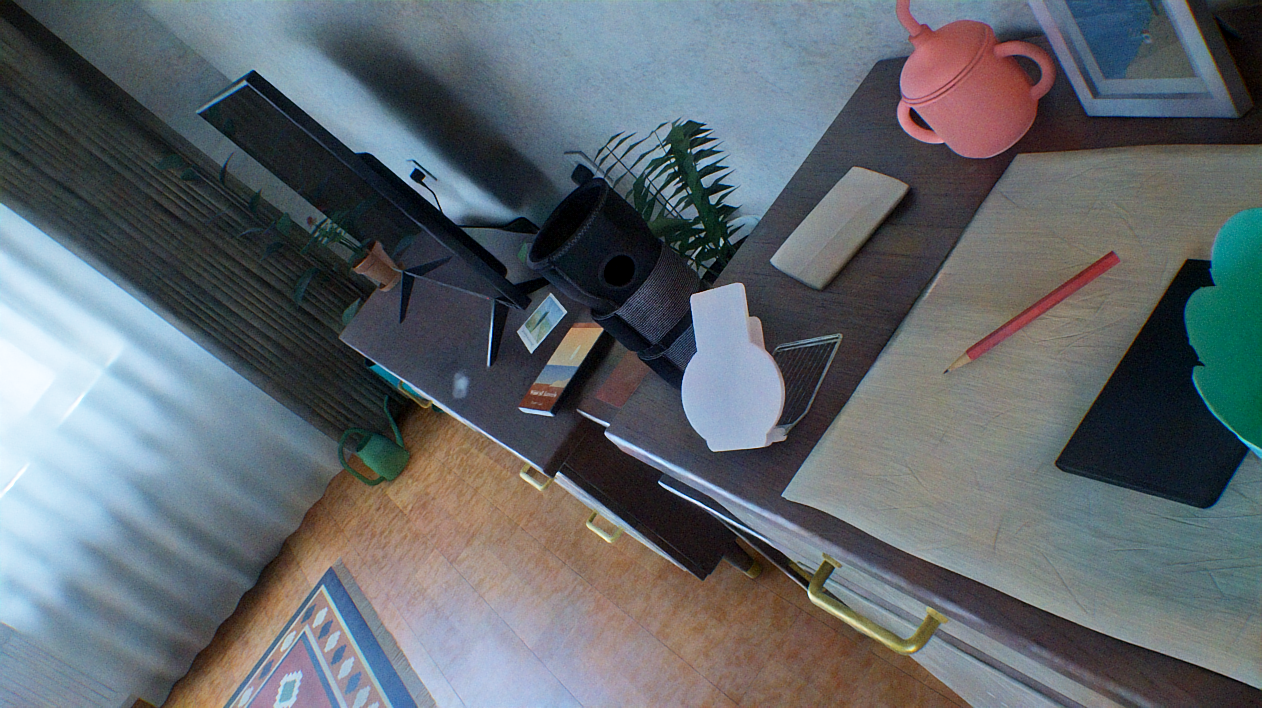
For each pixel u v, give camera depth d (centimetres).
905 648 82.0
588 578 272.8
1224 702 51.6
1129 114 81.5
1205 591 55.1
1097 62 81.4
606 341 213.2
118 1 415.6
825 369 90.1
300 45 301.4
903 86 90.2
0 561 408.2
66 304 408.4
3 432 403.5
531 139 237.2
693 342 99.2
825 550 79.6
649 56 161.3
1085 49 81.5
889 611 103.1
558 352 222.4
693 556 214.5
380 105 302.1
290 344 423.6
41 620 417.4
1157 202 74.0
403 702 301.7
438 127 281.4
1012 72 88.2
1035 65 95.2
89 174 392.6
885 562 72.8
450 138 283.3
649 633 241.7
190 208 405.2
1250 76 75.3
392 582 355.3
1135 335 68.6
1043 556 63.5
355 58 274.7
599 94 187.8
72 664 426.7
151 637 432.9
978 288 82.1
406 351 302.1
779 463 87.6
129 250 400.0
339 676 340.7
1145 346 66.2
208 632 438.9
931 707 176.8
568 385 210.1
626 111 186.5
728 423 90.1
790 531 83.0
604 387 181.5
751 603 223.3
